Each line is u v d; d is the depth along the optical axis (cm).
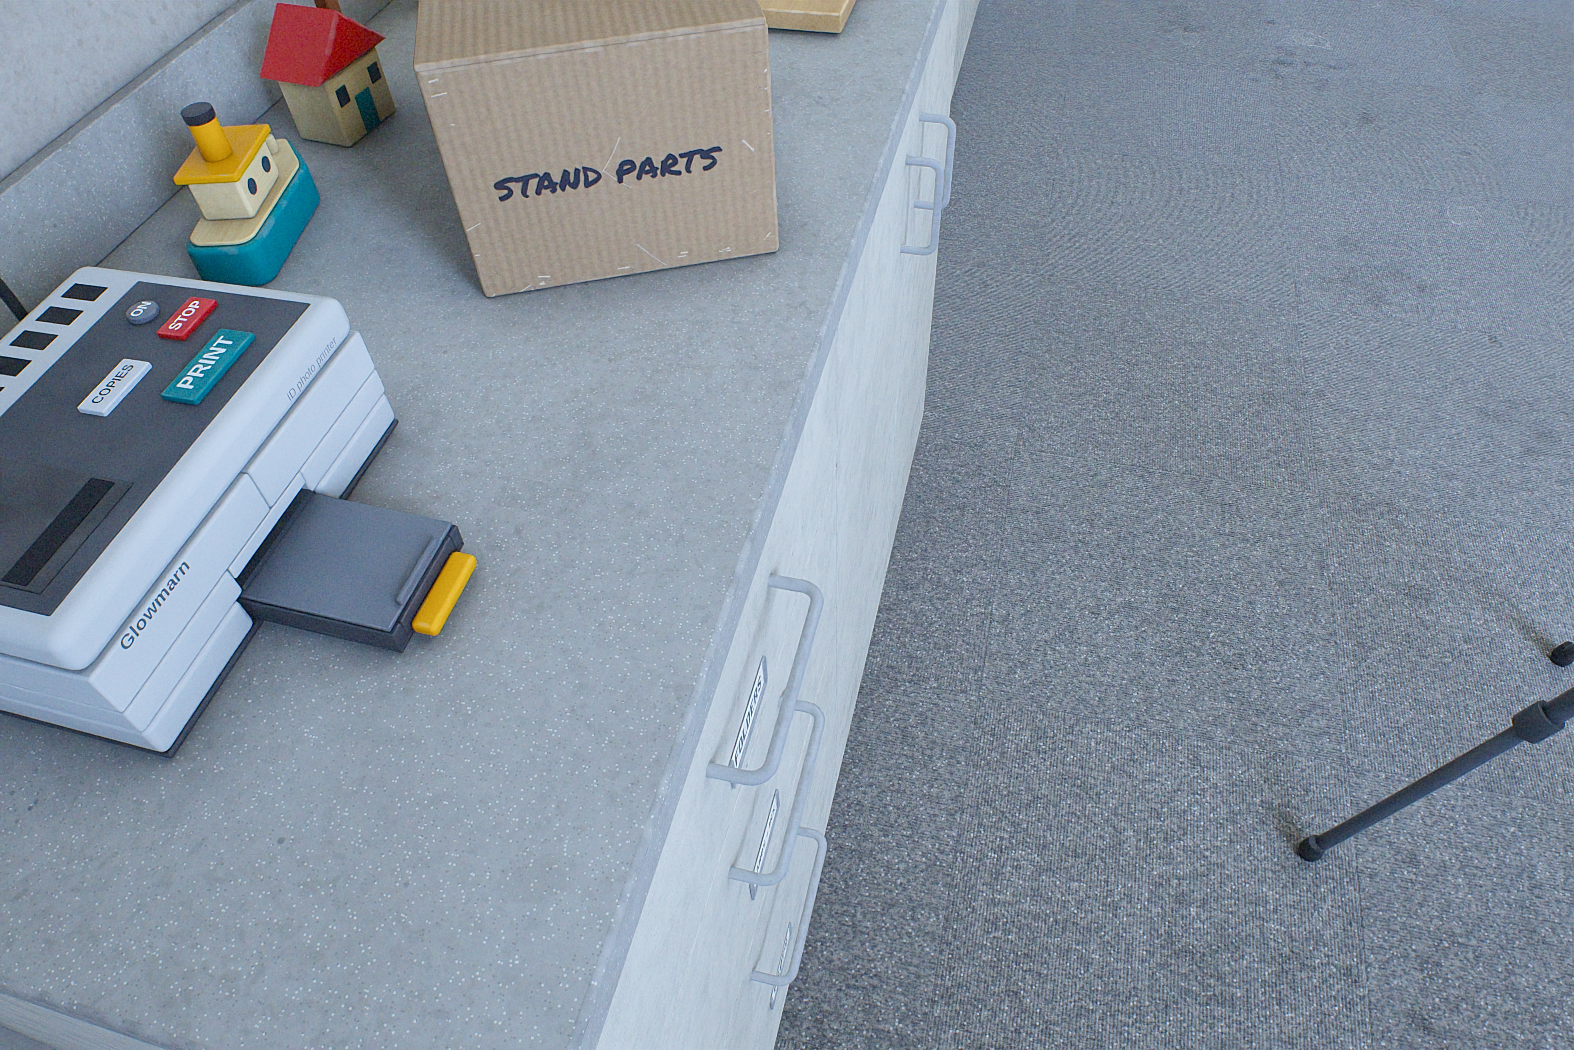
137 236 74.2
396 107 85.0
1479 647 146.7
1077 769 137.0
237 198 67.3
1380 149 233.8
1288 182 225.8
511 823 43.8
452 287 68.5
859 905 126.3
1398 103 247.3
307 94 78.2
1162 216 218.5
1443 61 261.0
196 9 78.3
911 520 166.1
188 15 77.6
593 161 61.5
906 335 119.2
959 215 221.0
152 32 74.7
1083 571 158.3
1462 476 168.1
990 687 145.6
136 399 47.5
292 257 71.5
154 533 42.8
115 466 44.7
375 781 45.3
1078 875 127.7
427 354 64.1
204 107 64.7
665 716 46.9
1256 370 186.3
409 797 44.7
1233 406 180.5
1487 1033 113.6
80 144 68.7
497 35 57.0
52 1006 39.8
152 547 42.7
